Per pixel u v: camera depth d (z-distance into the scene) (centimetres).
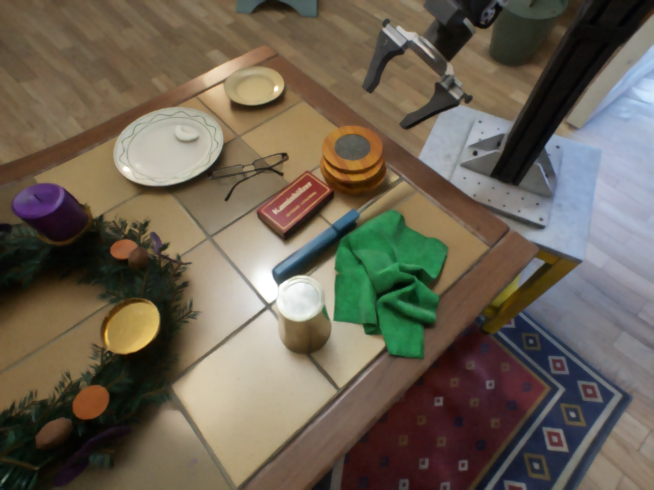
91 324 52.3
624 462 97.0
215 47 182.4
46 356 50.1
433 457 95.3
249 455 44.5
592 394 103.6
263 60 83.0
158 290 49.4
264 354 50.6
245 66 81.6
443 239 60.1
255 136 71.1
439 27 51.7
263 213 59.5
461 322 53.2
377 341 51.6
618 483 95.0
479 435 98.0
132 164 65.5
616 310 116.6
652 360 109.4
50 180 65.1
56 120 155.4
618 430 100.2
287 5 202.2
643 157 148.9
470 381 104.9
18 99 160.4
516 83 171.5
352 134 64.0
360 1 205.2
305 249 55.4
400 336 51.3
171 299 54.4
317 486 91.9
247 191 64.5
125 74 171.2
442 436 97.8
